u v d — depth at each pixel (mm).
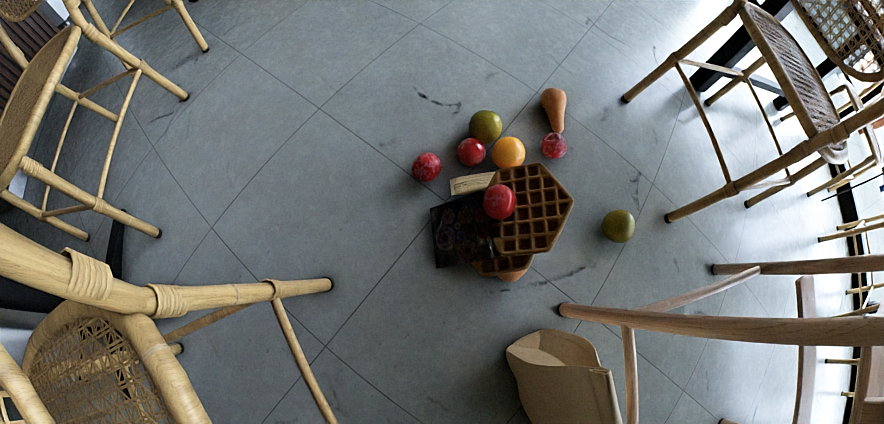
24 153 224
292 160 690
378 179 683
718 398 557
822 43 166
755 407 537
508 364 592
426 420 559
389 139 708
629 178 706
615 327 613
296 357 384
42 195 643
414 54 777
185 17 642
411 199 673
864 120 131
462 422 559
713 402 555
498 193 528
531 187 572
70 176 667
